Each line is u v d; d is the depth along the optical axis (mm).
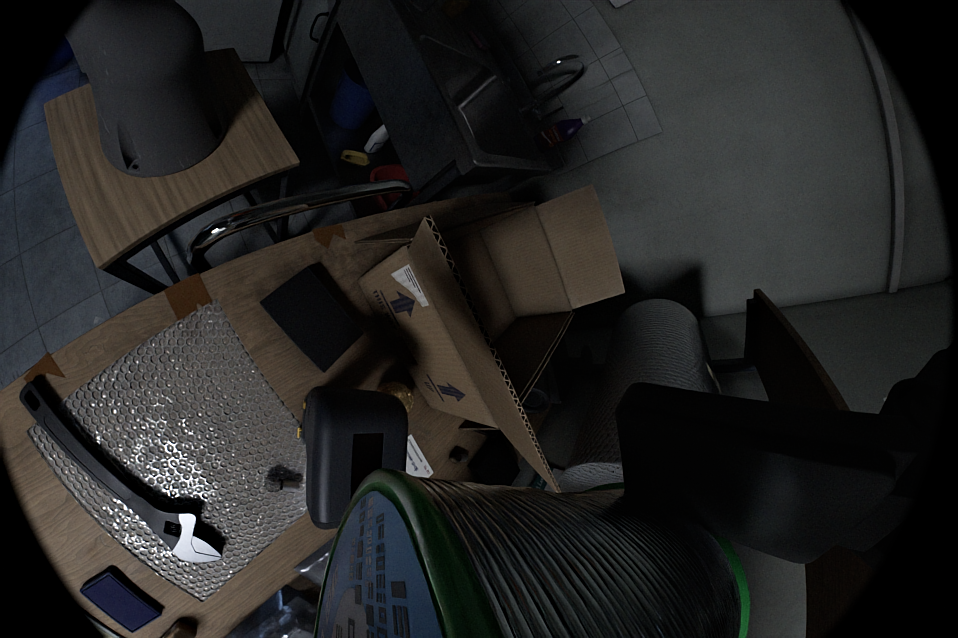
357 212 921
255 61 652
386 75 484
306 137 925
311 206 272
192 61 121
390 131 577
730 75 318
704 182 535
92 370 87
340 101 748
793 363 209
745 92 316
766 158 365
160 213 202
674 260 713
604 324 1020
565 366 682
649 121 551
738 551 154
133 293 416
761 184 409
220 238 196
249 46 555
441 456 402
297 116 883
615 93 566
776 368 269
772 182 382
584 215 424
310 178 945
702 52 332
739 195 474
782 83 223
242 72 269
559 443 582
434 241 113
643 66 467
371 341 347
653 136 572
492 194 632
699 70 370
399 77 467
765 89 269
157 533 87
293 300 253
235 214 199
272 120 331
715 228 571
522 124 732
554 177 865
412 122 520
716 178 503
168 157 185
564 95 667
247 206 741
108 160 120
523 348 455
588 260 455
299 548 204
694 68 376
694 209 595
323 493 117
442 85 440
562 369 692
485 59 653
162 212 205
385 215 389
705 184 536
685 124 488
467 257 517
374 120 1007
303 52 635
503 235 526
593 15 442
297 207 256
